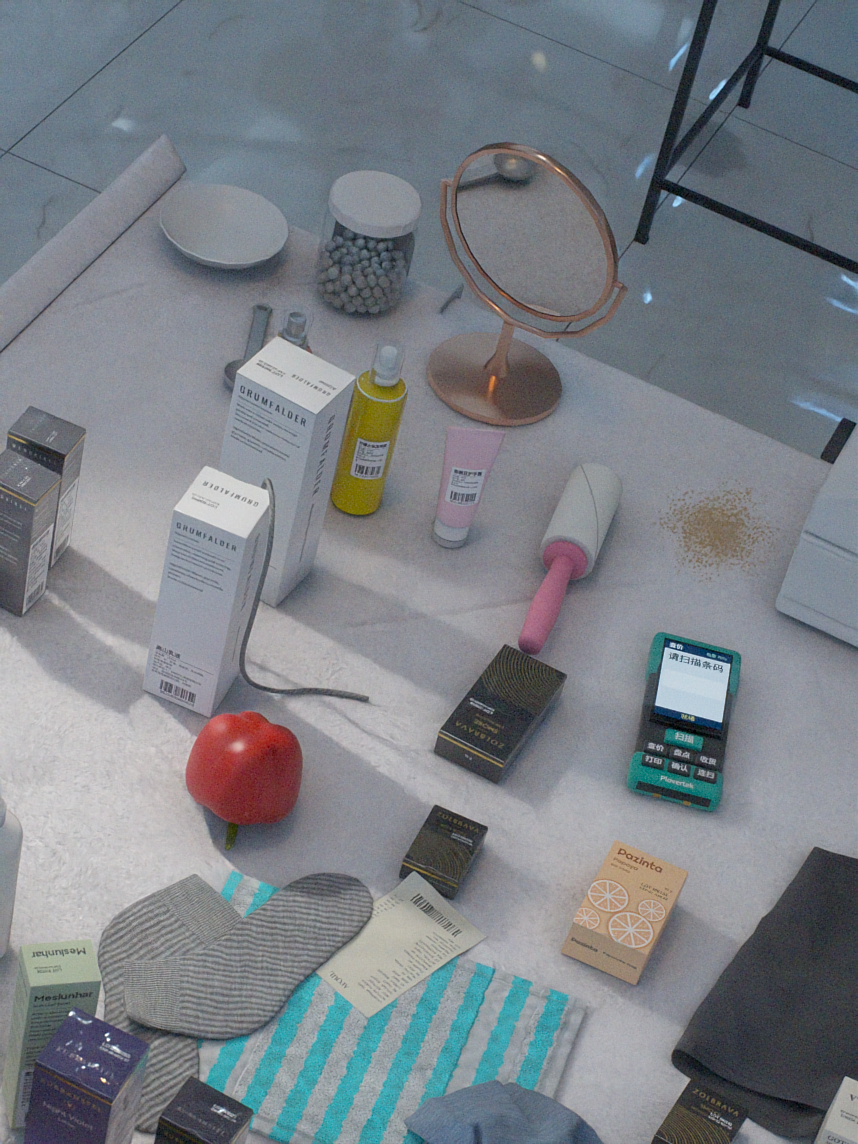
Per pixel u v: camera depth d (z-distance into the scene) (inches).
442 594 91.29
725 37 177.26
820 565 91.44
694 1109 76.88
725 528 96.25
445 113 164.99
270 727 81.74
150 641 84.39
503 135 164.44
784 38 178.59
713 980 81.66
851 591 91.50
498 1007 79.30
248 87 163.21
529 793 85.68
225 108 161.25
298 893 80.77
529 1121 76.36
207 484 81.80
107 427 94.11
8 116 156.91
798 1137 78.04
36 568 86.30
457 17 172.94
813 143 170.22
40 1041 70.98
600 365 101.46
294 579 89.71
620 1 178.00
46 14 165.02
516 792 85.61
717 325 154.96
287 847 82.37
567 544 91.61
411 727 86.78
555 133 165.62
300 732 85.77
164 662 84.69
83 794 82.35
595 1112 77.43
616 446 98.32
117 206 101.83
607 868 82.10
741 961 81.71
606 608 92.28
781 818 86.89
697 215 162.26
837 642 93.17
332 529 92.56
